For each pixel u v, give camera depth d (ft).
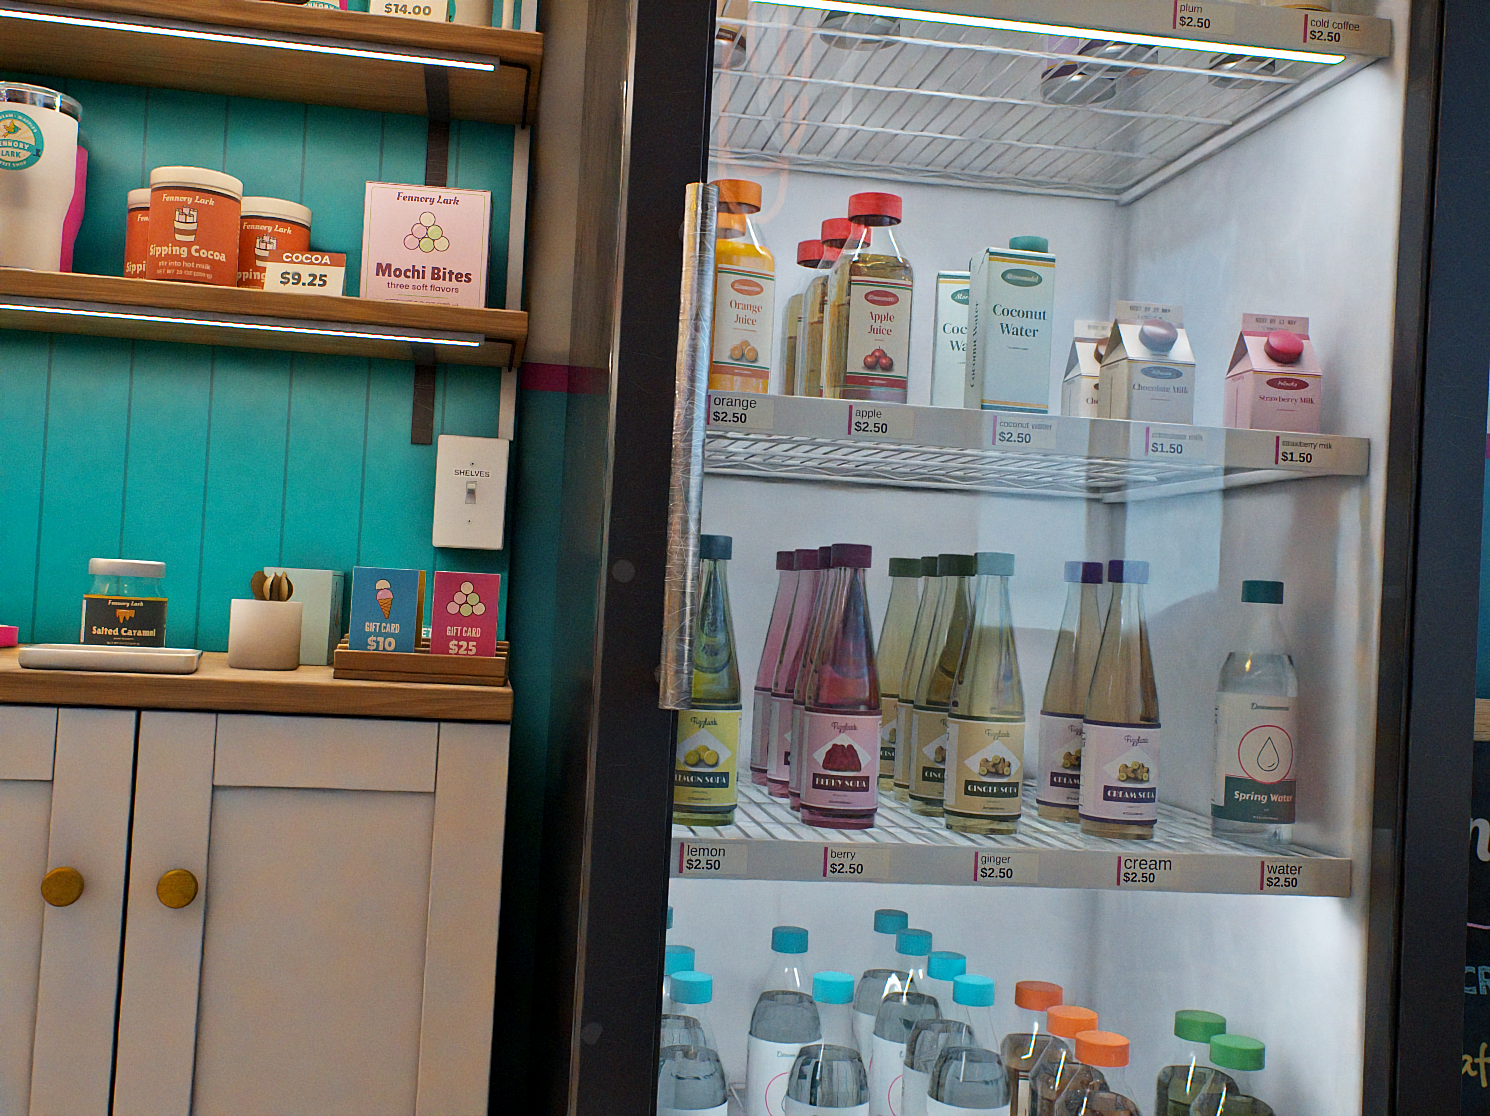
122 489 5.519
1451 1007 3.907
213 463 5.567
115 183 5.531
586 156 5.324
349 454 5.639
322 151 5.641
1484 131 3.955
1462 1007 3.912
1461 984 3.912
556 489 5.842
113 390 5.519
